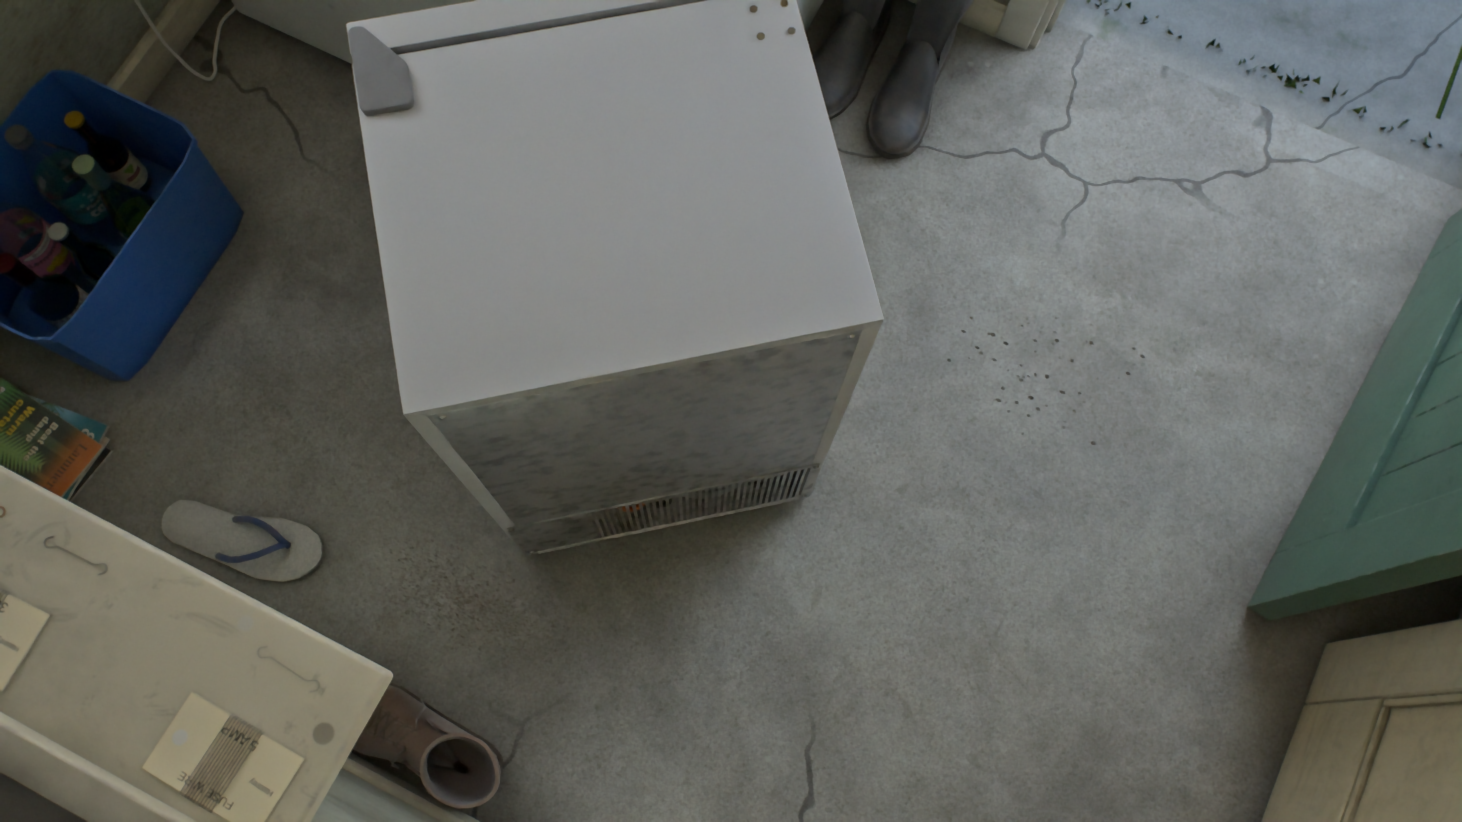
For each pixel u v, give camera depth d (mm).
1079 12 2290
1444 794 1458
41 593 805
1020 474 2020
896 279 2122
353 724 783
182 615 802
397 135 1238
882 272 2126
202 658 794
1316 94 2244
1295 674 1928
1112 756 1887
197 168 1935
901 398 2057
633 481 1617
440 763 1749
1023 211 2165
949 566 1973
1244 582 1971
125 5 2071
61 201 1940
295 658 794
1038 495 2010
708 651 1927
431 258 1198
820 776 1873
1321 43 2277
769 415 1440
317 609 1939
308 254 2122
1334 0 2306
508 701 1900
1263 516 2004
